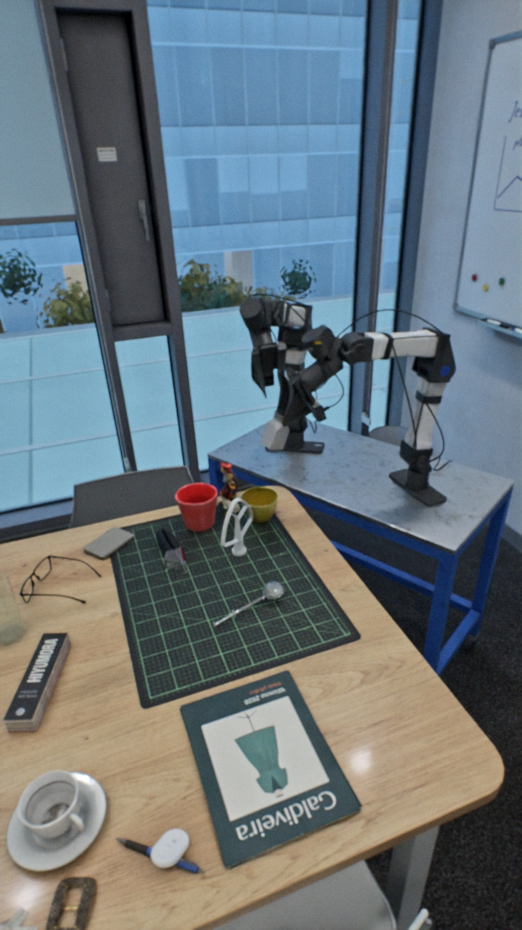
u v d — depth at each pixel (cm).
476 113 222.0
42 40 194.8
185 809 82.2
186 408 271.9
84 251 223.2
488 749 89.0
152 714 96.6
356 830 78.9
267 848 76.3
